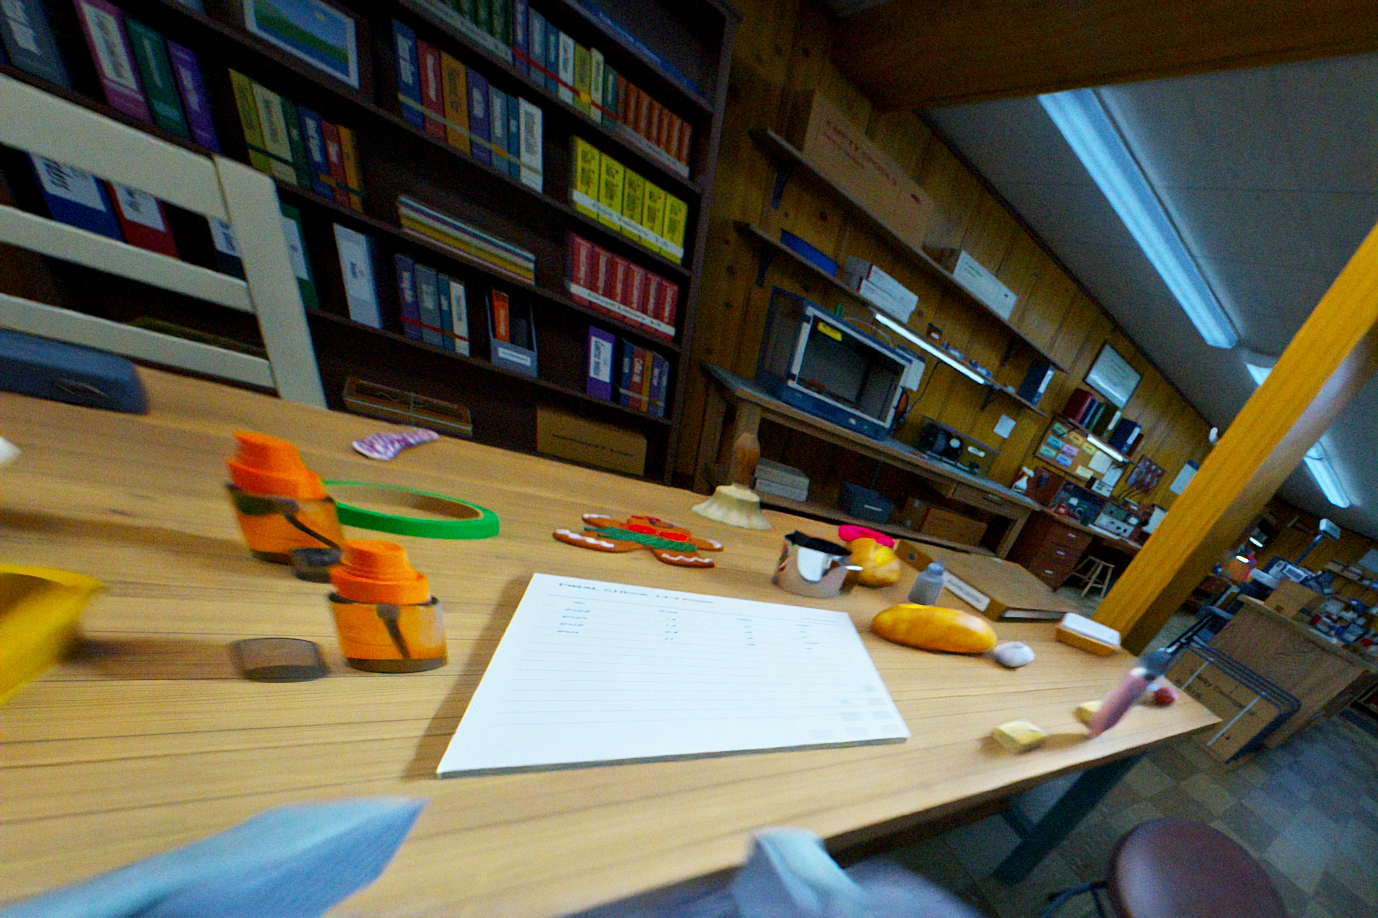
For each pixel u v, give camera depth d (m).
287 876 0.053
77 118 0.439
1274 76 0.999
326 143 1.075
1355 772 2.921
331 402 1.328
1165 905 0.609
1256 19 0.820
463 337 1.370
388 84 1.155
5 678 0.167
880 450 2.057
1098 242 2.014
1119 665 0.817
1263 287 1.745
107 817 0.159
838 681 0.401
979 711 0.473
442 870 0.186
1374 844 2.058
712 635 0.380
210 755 0.185
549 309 1.542
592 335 1.504
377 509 0.345
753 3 1.375
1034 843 0.927
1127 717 0.630
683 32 1.329
